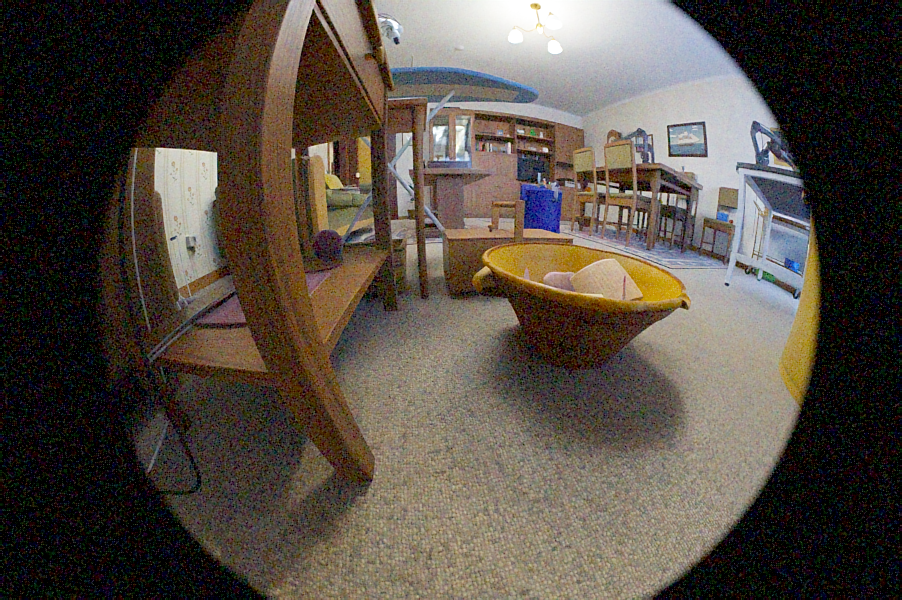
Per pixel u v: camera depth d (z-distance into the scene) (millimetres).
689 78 1057
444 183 1573
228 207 77
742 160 950
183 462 103
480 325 520
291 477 168
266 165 79
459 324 525
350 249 767
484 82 742
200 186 704
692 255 1606
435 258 1125
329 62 142
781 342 236
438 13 1188
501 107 3594
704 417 194
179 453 110
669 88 1511
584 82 2337
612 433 229
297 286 121
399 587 81
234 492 116
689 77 1039
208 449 148
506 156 3688
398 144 3659
